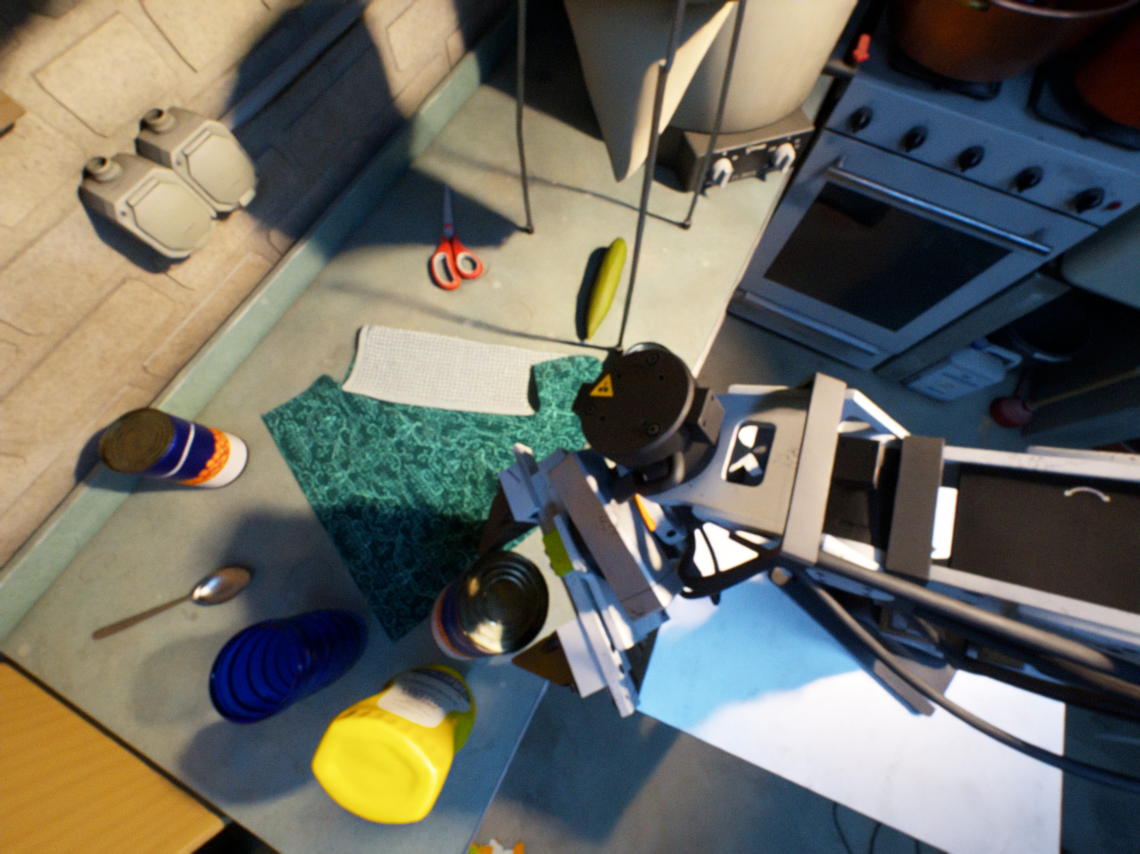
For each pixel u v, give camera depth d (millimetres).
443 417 566
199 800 464
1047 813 416
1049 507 165
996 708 443
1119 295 937
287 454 548
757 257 1296
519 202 686
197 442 473
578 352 603
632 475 207
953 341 1284
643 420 188
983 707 444
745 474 234
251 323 576
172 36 402
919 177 909
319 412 564
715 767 1183
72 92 363
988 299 1139
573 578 273
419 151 709
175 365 537
